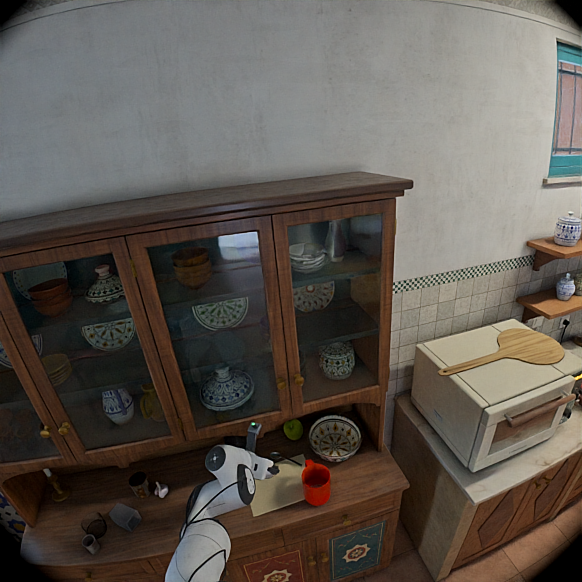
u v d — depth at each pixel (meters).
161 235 0.857
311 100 1.112
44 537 1.114
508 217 1.506
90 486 1.356
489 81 1.236
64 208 1.043
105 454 1.067
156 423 1.194
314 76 1.085
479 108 1.269
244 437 1.461
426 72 1.166
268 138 1.125
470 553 1.532
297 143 1.155
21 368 0.887
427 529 1.590
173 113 1.025
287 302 1.022
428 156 1.293
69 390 0.963
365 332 1.151
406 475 1.756
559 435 1.371
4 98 0.876
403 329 1.586
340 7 1.018
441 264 1.504
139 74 0.958
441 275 1.524
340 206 0.949
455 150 1.312
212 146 1.091
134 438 1.085
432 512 1.521
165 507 1.265
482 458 1.227
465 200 1.411
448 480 1.354
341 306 1.344
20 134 0.928
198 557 0.604
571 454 1.273
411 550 1.744
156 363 0.989
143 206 0.904
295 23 1.008
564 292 1.599
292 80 1.074
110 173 1.042
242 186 1.109
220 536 0.680
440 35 1.125
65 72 0.900
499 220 1.498
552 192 1.522
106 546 1.107
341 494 1.273
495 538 1.547
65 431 0.960
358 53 1.088
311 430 1.502
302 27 1.017
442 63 1.167
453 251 1.495
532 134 1.374
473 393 1.218
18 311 0.839
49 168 0.987
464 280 1.571
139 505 1.273
